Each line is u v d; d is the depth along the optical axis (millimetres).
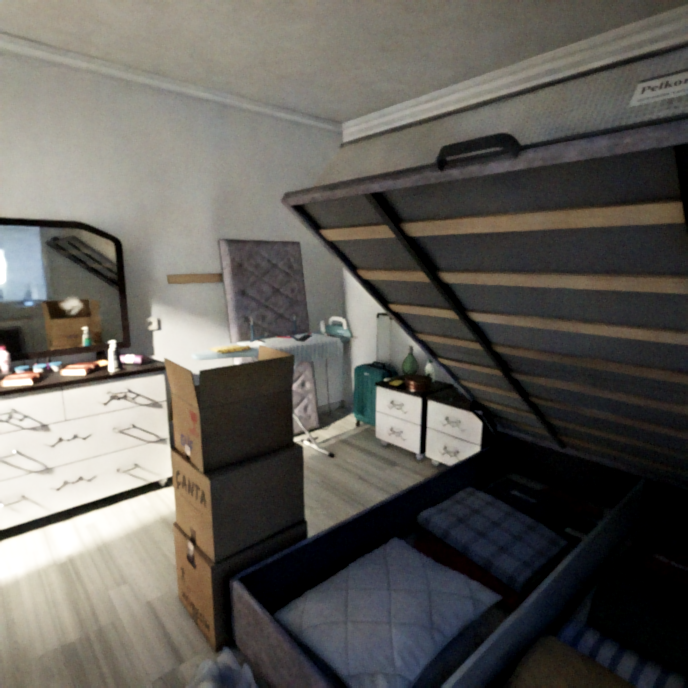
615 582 1639
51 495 2366
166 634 1705
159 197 2958
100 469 2512
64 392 2339
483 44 2371
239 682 1457
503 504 2148
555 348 1532
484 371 2018
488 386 2183
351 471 3035
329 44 2376
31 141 2466
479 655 1279
